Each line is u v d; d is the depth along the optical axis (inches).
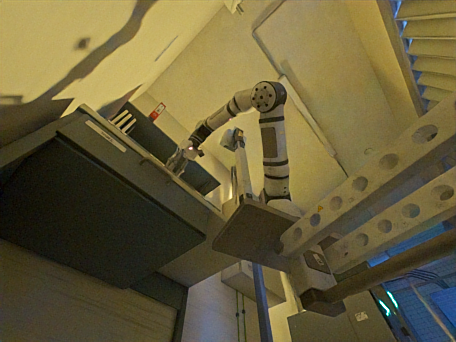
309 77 87.20
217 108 93.75
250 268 59.06
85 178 23.18
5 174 26.47
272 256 25.54
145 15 22.15
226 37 78.97
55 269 31.68
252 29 77.73
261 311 30.58
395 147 14.48
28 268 29.57
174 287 43.92
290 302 81.69
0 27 9.65
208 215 33.68
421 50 61.21
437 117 12.88
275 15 75.56
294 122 97.93
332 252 22.58
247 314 58.66
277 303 65.06
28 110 17.85
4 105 14.60
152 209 25.90
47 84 16.92
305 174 114.32
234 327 52.29
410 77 71.91
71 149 21.22
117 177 24.00
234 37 79.01
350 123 98.62
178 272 43.24
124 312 35.43
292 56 82.83
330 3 74.06
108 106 45.96
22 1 9.51
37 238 28.36
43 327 27.59
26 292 28.16
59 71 16.81
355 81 88.38
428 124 13.18
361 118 97.36
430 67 62.50
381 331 50.64
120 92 44.51
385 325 50.82
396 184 14.14
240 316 56.08
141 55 34.11
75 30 14.27
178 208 27.89
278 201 28.34
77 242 29.01
